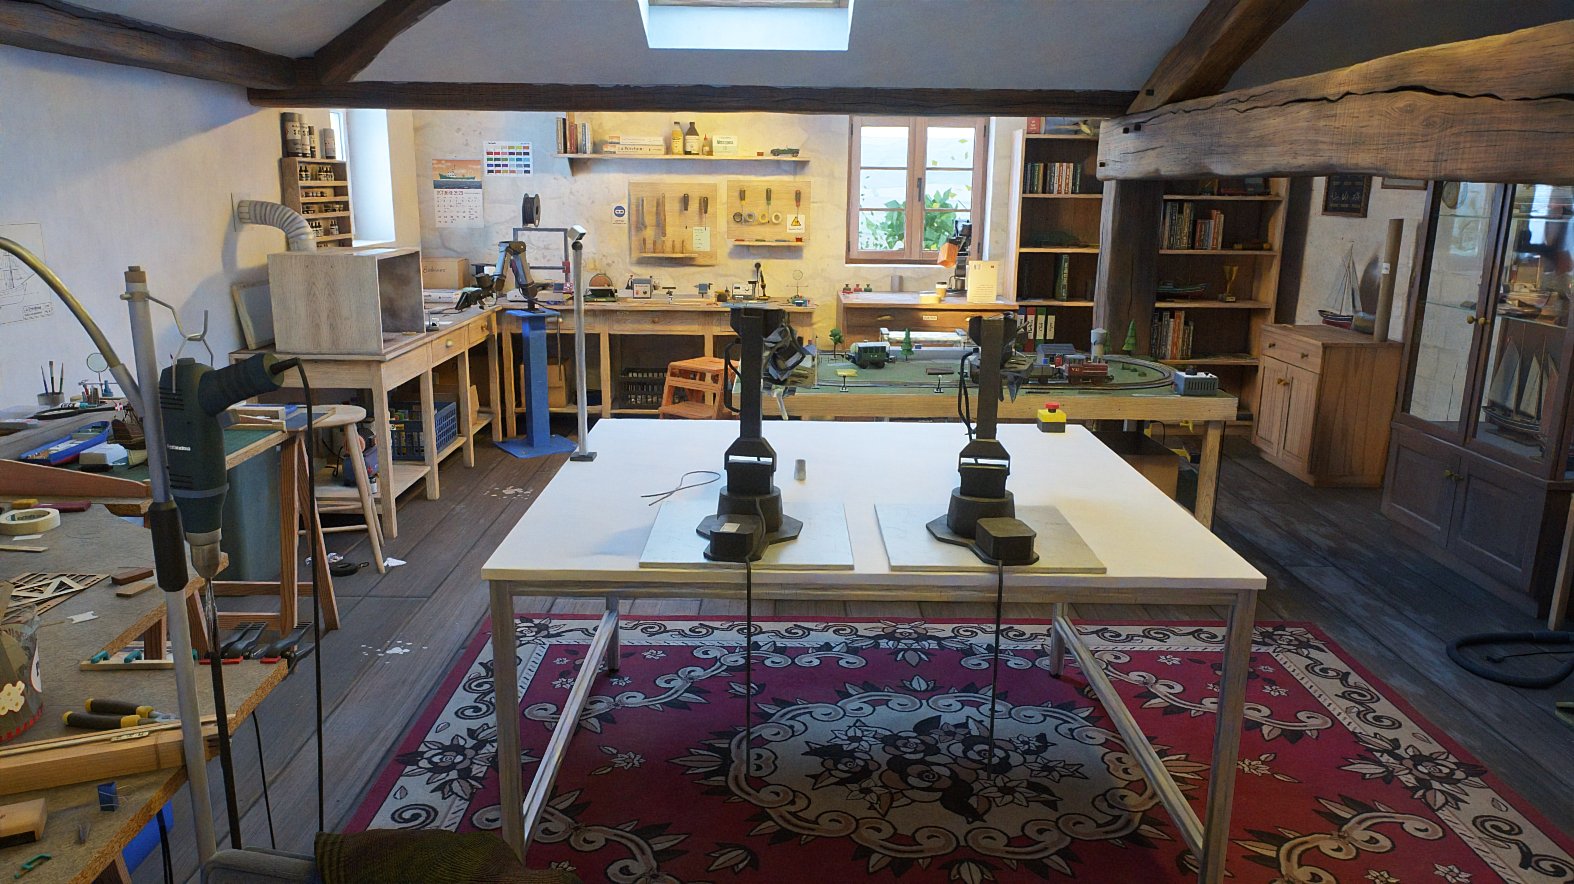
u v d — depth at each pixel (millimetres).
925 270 6861
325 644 3600
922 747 2972
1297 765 2903
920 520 2269
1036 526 2239
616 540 2158
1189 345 6699
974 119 6820
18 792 1314
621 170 6728
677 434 3069
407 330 5021
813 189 6747
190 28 3727
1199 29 3817
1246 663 2043
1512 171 2103
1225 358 6718
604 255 6849
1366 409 5537
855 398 3864
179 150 4089
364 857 939
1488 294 4147
